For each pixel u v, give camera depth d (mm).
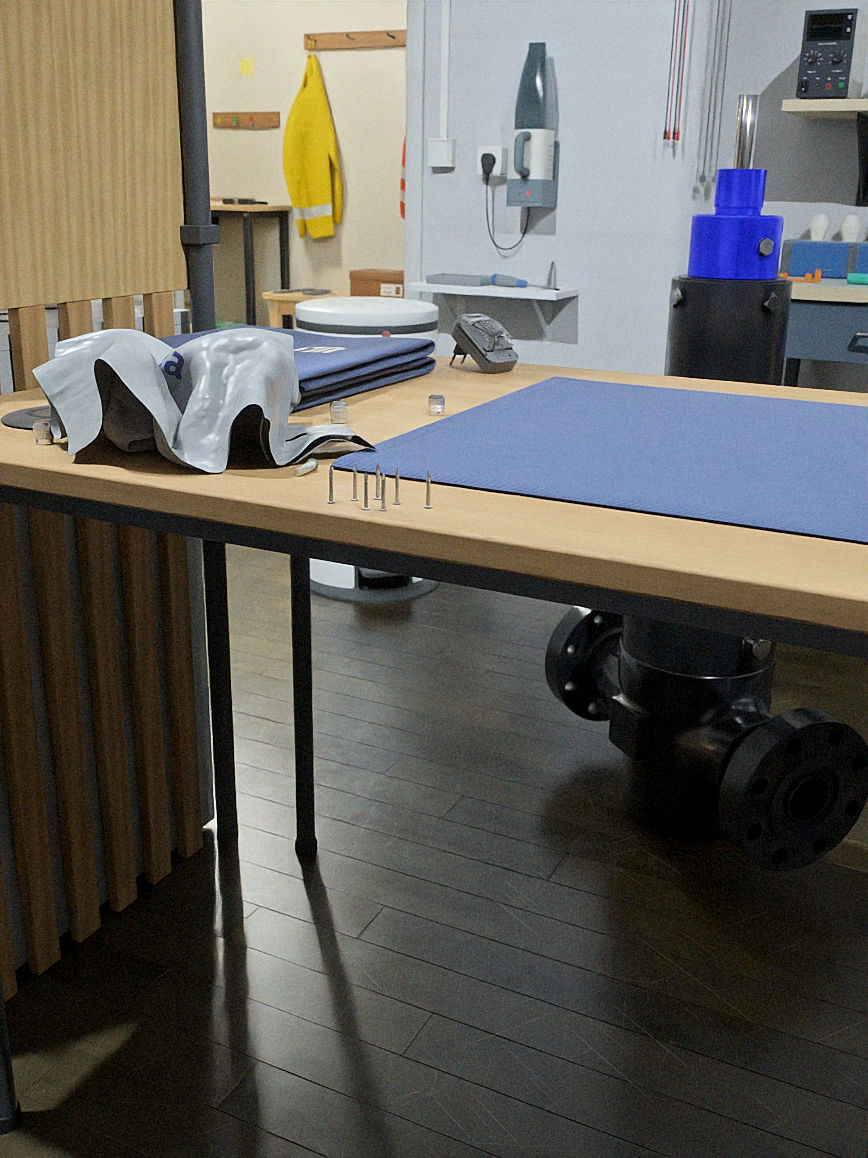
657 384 1272
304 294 5407
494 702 2248
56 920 1464
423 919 1579
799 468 878
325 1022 1381
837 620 624
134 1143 1202
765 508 765
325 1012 1398
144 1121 1231
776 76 2641
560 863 1716
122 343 848
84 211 1313
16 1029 1360
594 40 2797
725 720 1668
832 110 2342
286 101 5521
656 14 2718
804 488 819
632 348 2973
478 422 1023
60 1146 1197
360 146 5416
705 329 1553
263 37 5479
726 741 1640
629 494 793
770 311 1527
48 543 1345
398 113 5285
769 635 687
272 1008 1403
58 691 1400
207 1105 1254
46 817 1449
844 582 636
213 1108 1251
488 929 1560
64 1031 1358
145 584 1518
